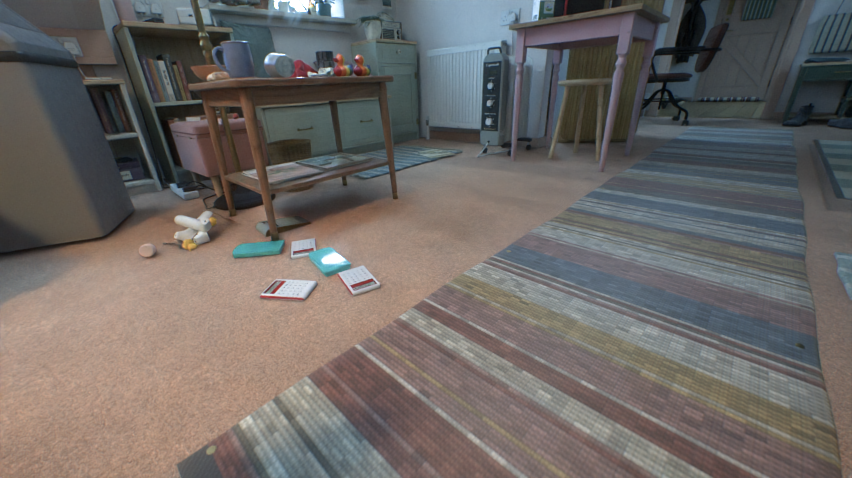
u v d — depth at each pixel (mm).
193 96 1972
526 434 491
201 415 550
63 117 1145
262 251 1069
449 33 2775
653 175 1708
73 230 1210
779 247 967
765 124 3108
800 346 620
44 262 1106
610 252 985
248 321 771
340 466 462
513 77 2166
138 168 1846
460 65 2691
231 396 582
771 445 461
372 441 492
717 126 3128
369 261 1010
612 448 467
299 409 547
